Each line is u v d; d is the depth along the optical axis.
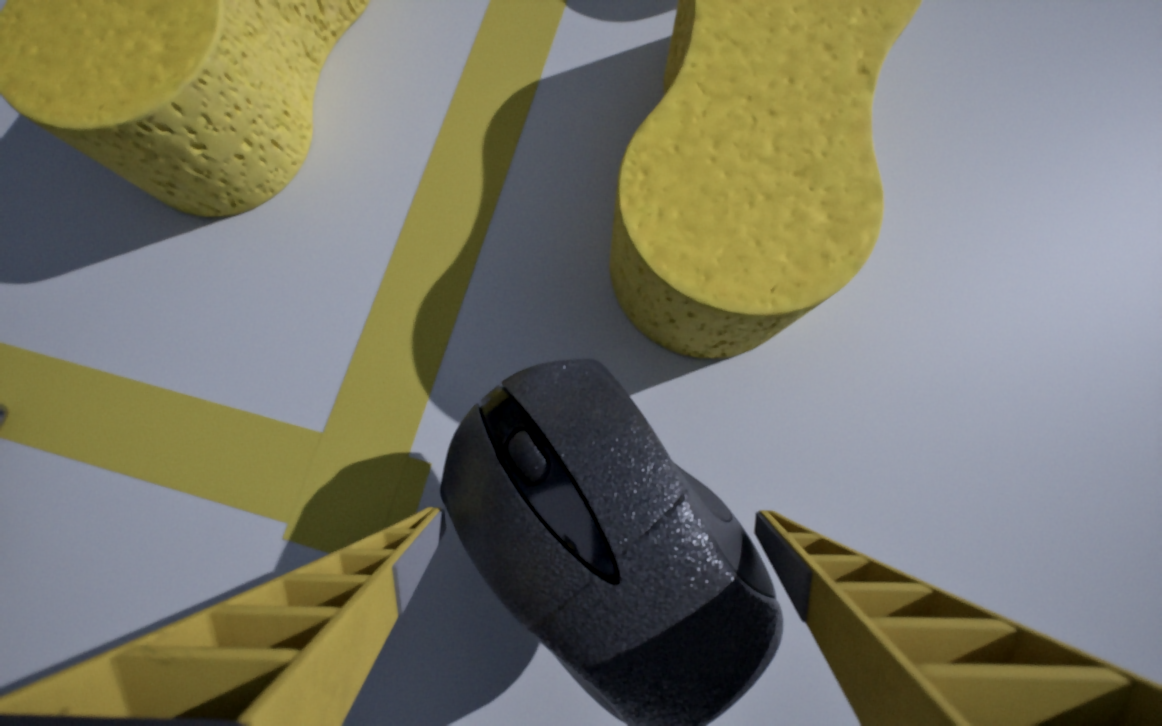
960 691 0.064
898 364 0.181
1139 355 0.179
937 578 0.165
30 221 0.203
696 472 0.175
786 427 0.177
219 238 0.199
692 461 0.176
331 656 0.074
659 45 0.212
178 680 0.070
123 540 0.176
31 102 0.151
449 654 0.165
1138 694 0.063
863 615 0.077
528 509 0.107
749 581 0.106
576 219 0.197
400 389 0.184
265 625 0.080
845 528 0.170
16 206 0.205
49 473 0.181
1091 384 0.177
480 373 0.185
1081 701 0.064
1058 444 0.173
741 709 0.159
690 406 0.180
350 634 0.080
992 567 0.166
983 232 0.190
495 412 0.128
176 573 0.173
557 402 0.123
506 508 0.110
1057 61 0.205
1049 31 0.208
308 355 0.188
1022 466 0.172
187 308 0.193
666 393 0.181
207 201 0.189
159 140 0.158
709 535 0.103
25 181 0.207
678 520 0.101
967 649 0.075
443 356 0.186
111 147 0.156
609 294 0.190
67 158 0.209
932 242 0.190
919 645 0.075
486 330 0.188
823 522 0.170
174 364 0.189
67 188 0.206
